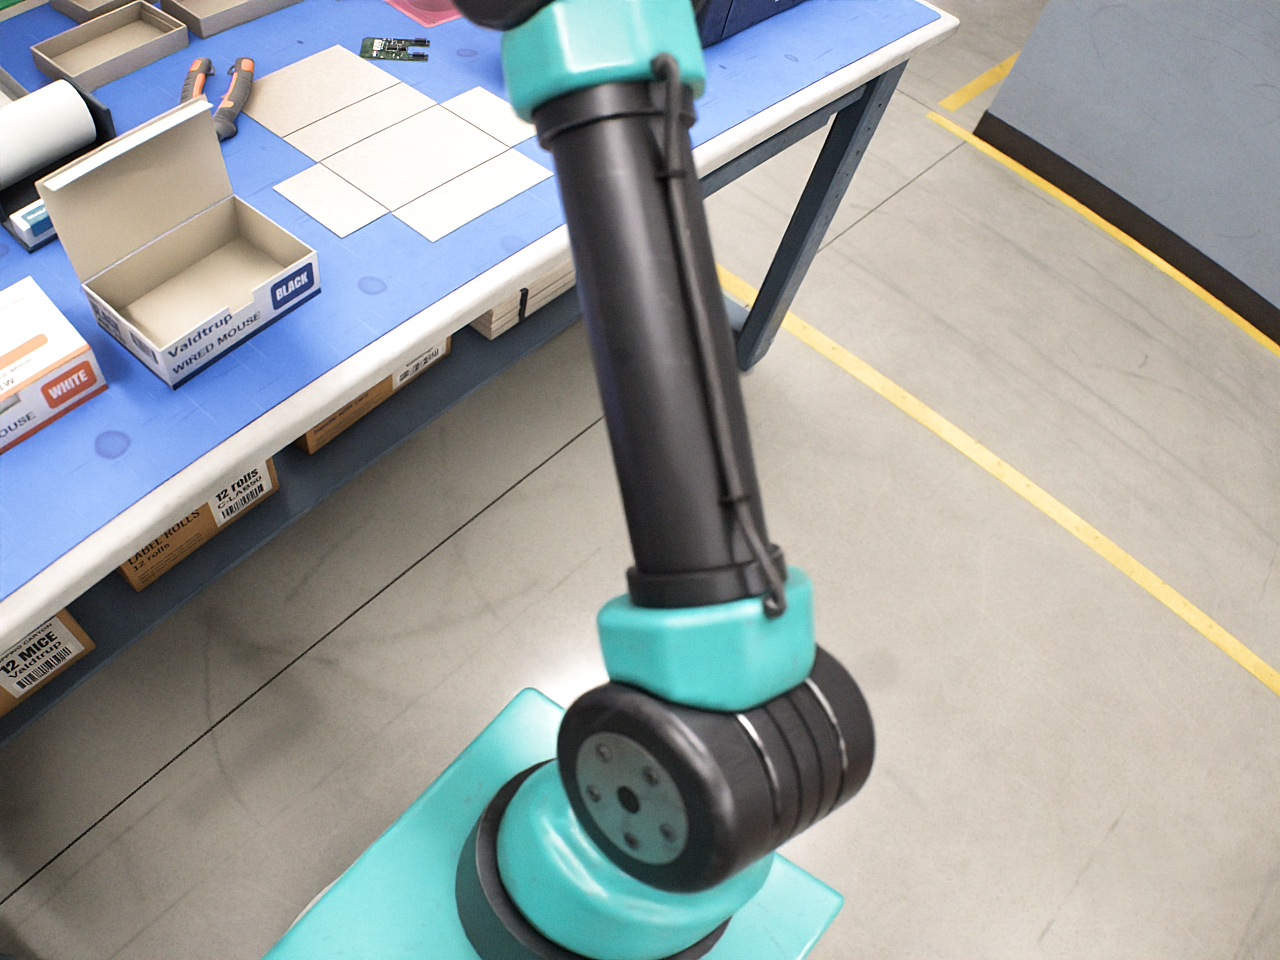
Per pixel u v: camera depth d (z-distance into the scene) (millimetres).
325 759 1446
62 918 1233
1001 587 1824
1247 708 1770
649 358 460
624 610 488
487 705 1540
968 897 1488
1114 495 2000
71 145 782
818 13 1181
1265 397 2281
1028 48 2339
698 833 458
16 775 1329
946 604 1783
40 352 653
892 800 1562
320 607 1577
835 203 1577
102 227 680
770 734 477
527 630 1620
